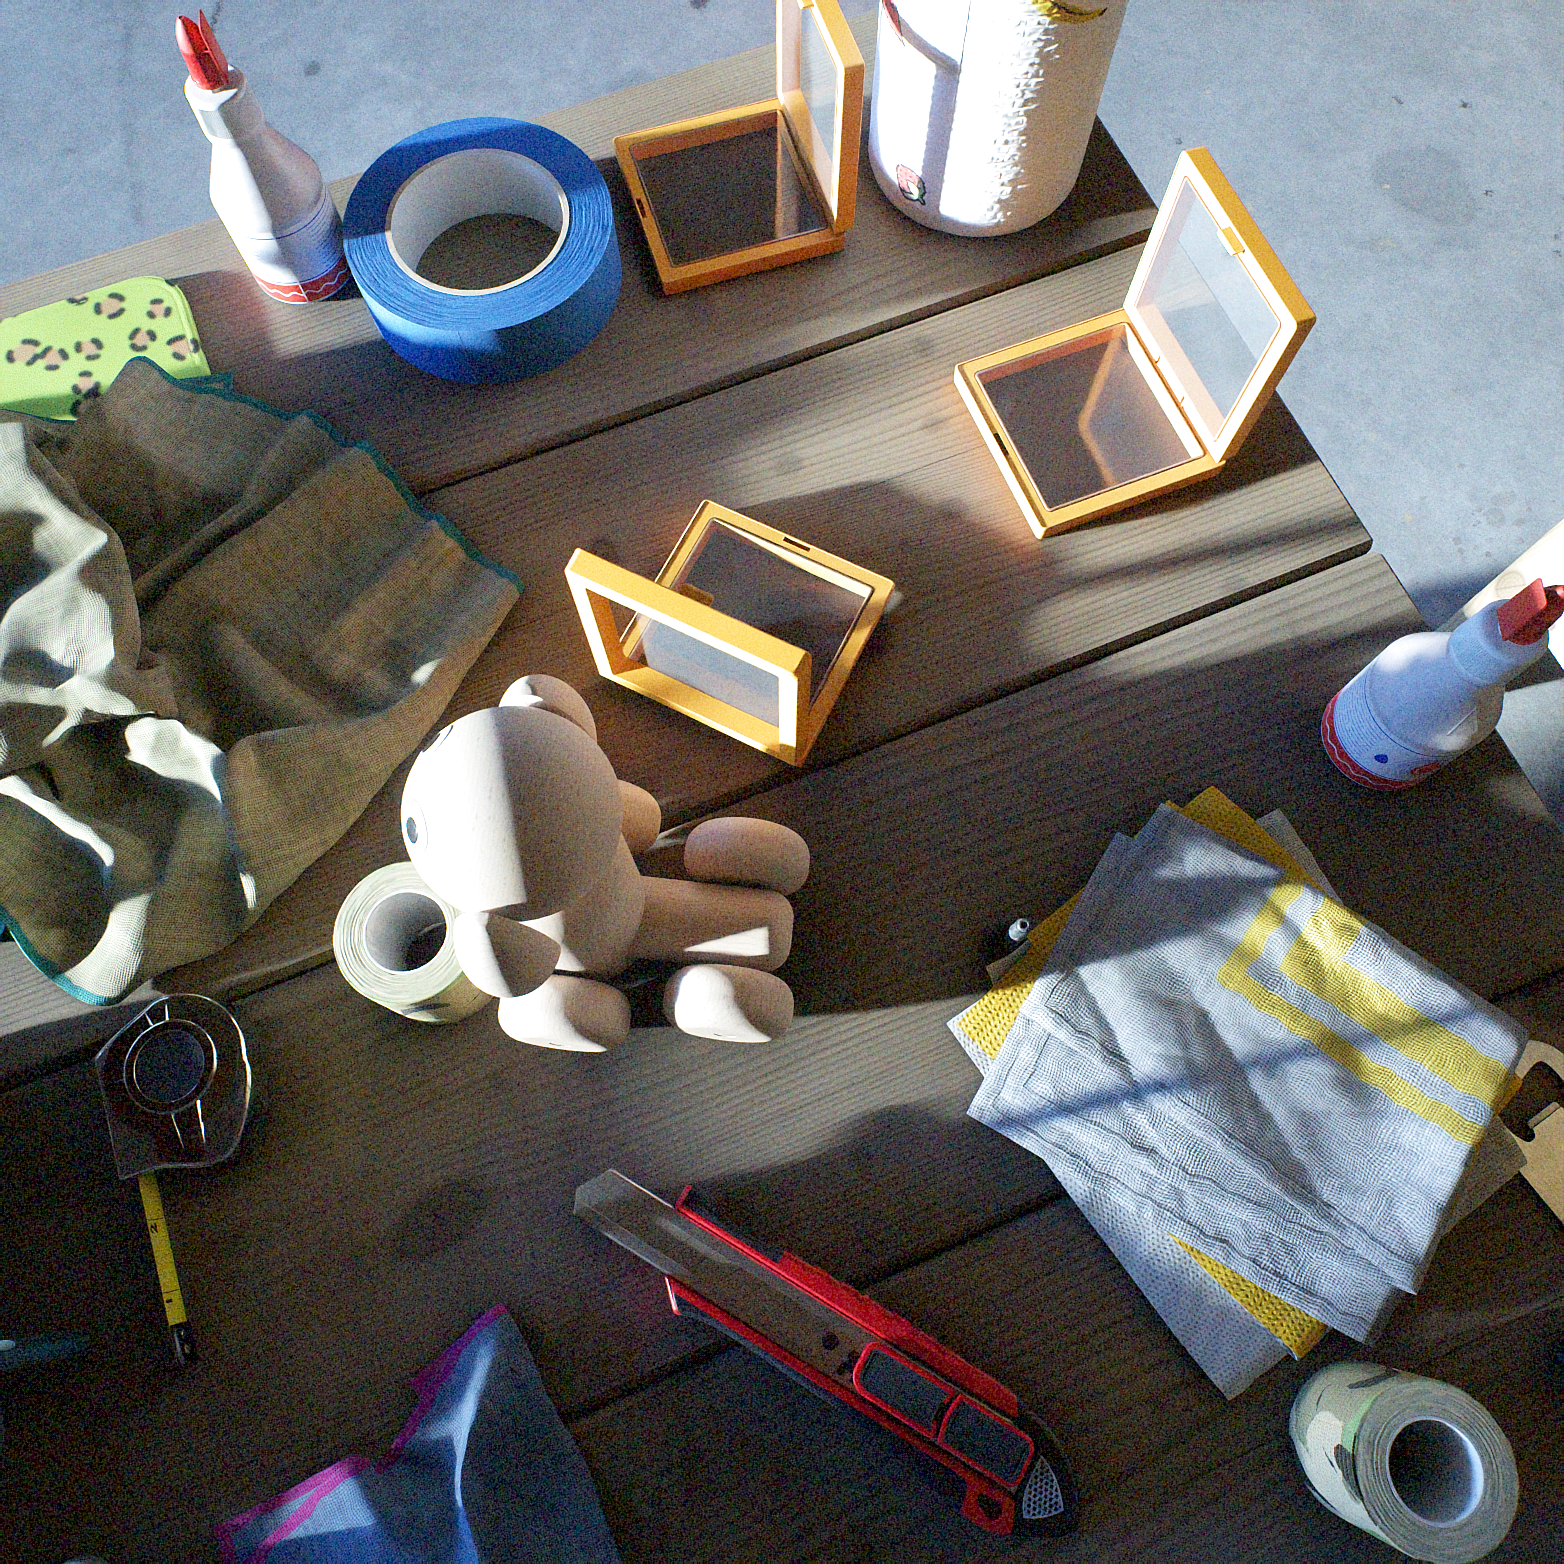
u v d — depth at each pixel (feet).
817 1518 1.375
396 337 1.825
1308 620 1.732
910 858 1.622
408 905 1.484
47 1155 1.502
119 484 1.716
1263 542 1.773
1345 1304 1.399
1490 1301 1.446
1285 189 5.544
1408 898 1.603
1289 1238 1.418
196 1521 1.375
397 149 1.858
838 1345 1.386
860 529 1.781
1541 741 4.682
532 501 1.797
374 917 1.436
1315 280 5.381
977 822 1.637
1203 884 1.550
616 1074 1.532
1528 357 5.248
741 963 1.462
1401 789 1.637
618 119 2.031
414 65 5.794
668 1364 1.428
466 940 1.079
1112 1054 1.483
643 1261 1.462
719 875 1.481
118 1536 1.371
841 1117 1.515
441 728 1.682
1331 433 5.128
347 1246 1.468
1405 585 4.898
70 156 5.621
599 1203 1.435
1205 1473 1.388
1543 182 5.554
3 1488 1.386
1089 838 1.630
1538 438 5.117
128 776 1.644
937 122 1.767
